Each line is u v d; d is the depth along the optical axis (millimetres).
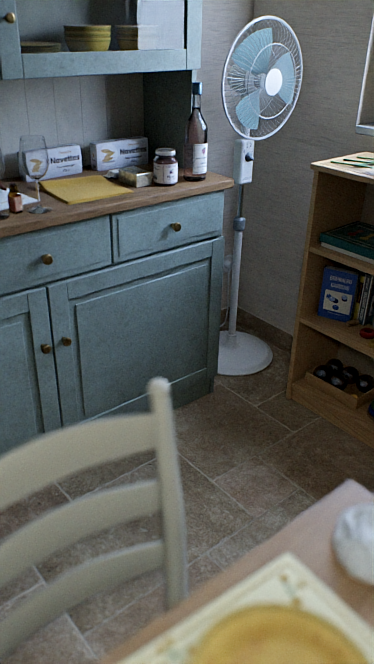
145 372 2051
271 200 2516
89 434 788
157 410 819
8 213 1572
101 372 1915
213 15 2178
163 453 844
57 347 1755
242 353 2574
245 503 1849
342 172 1810
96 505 838
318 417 2250
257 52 1962
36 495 1865
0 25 1426
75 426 777
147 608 1519
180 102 1953
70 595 873
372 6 1909
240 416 2245
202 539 1720
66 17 1814
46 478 778
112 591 1562
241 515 1805
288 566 734
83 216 1618
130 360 1980
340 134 2149
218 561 1653
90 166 2053
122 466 1989
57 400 1837
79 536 847
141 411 2153
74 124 1972
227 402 2324
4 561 767
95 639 1443
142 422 820
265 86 1982
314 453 2064
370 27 1936
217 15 2189
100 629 1466
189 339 2132
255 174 2544
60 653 1410
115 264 1800
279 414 2261
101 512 850
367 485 1929
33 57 1507
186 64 1817
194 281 2029
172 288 1973
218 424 2200
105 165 2001
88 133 2019
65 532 826
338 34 2034
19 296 1602
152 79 2031
